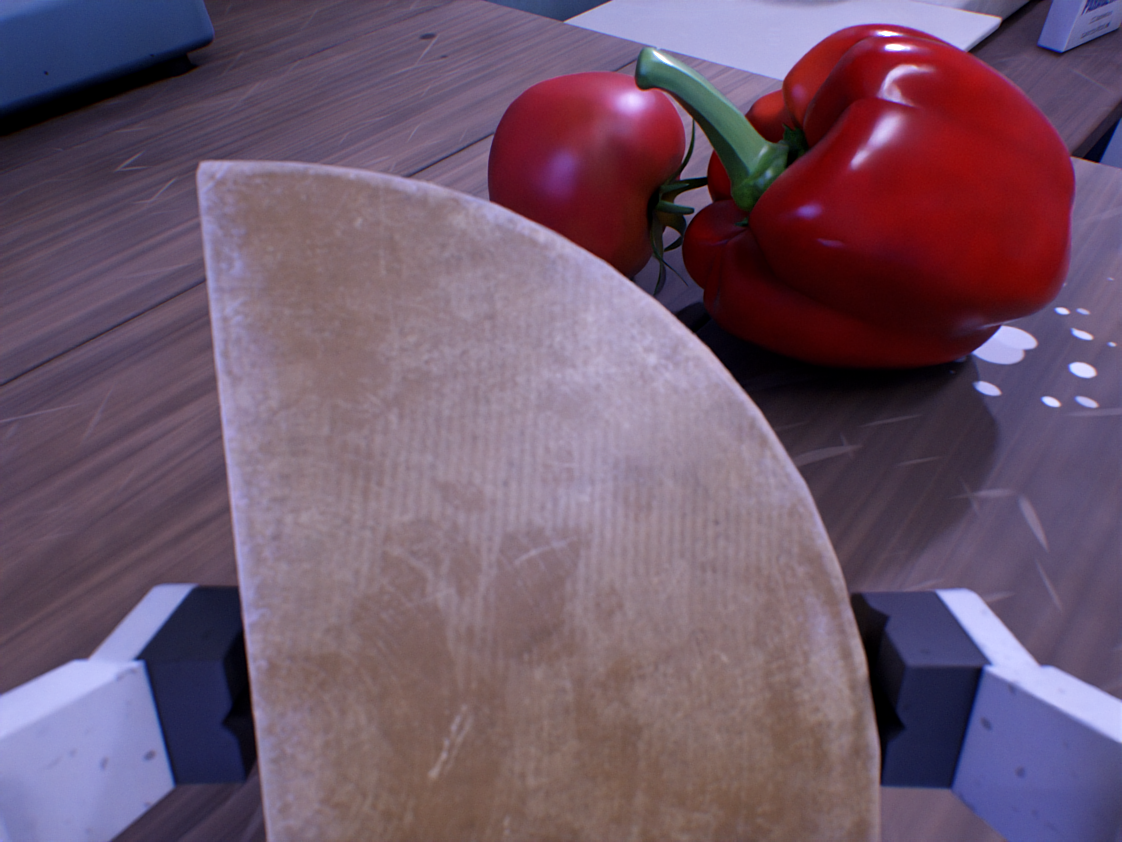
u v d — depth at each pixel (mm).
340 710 79
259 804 143
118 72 373
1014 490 184
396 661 81
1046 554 172
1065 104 584
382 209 90
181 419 217
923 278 167
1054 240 172
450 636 82
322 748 78
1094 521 177
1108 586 165
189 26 386
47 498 199
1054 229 171
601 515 87
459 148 326
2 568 184
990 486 186
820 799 85
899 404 206
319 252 88
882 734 89
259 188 89
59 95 360
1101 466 188
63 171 329
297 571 81
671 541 87
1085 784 75
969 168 161
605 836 81
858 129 159
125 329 248
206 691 84
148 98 380
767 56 512
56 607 176
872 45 163
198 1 385
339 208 90
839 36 181
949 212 161
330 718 79
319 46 418
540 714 82
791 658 87
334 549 82
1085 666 153
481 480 86
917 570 170
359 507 83
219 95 378
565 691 83
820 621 89
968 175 161
